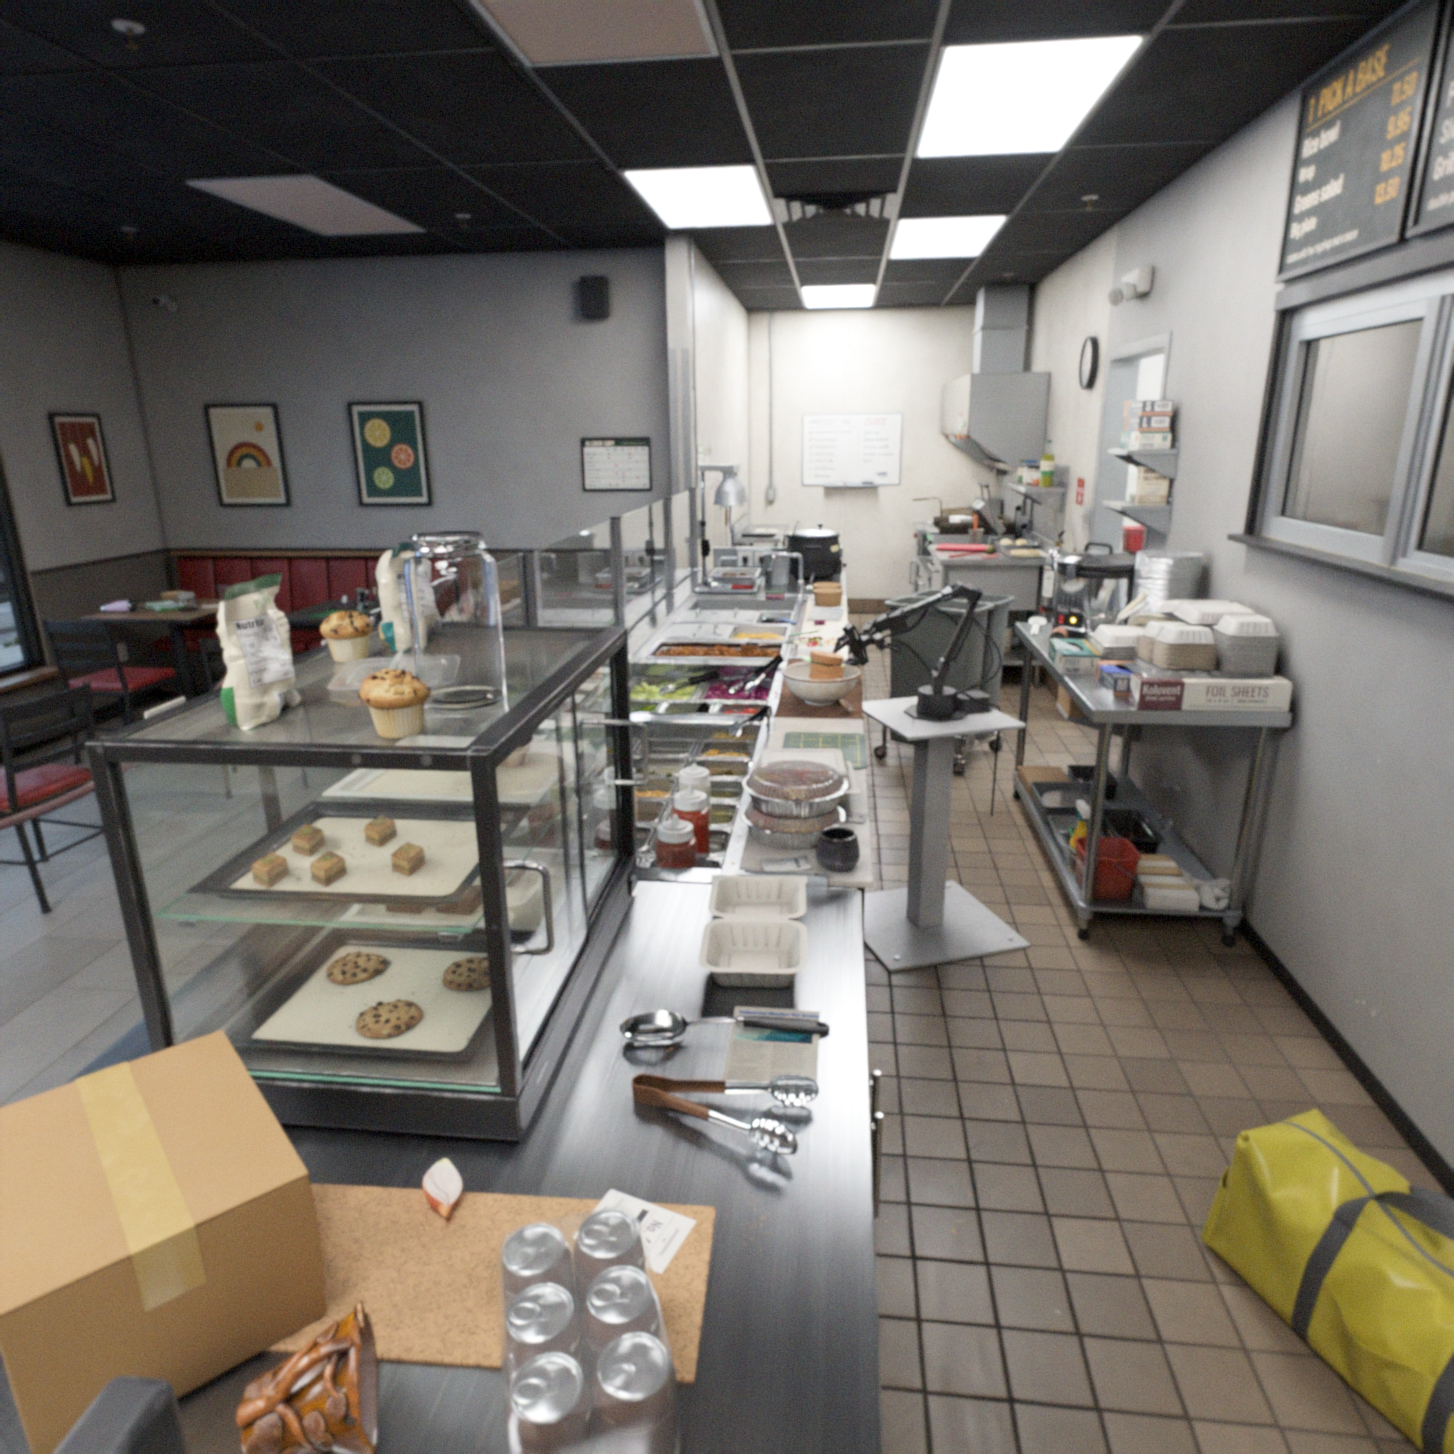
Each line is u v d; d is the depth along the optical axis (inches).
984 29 107.44
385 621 60.03
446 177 166.52
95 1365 31.87
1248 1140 80.23
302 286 243.15
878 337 351.42
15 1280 30.90
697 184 171.13
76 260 234.53
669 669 143.30
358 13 101.46
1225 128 144.18
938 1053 111.94
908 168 163.77
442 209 189.85
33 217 192.46
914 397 355.95
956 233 216.59
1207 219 157.28
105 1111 38.58
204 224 200.55
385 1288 38.45
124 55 111.90
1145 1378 73.36
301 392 250.96
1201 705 123.47
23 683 215.51
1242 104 133.56
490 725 44.16
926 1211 89.28
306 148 148.62
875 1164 52.88
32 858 145.50
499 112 133.25
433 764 40.62
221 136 142.22
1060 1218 88.32
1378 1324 68.56
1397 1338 67.42
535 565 109.86
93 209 186.38
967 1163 95.05
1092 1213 88.86
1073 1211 89.10
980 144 149.14
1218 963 130.07
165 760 42.05
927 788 132.61
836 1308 37.52
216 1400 34.22
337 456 254.79
